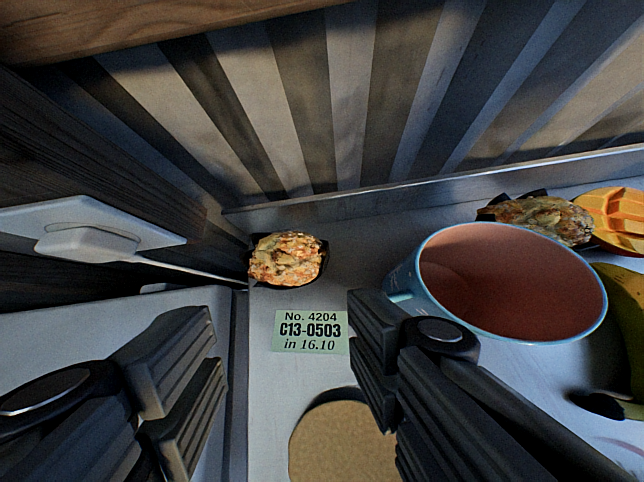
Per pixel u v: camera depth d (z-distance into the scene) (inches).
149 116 6.25
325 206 9.38
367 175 10.94
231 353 12.31
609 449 5.68
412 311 6.02
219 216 12.90
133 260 6.72
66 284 15.97
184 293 12.22
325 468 5.83
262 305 9.14
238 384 11.87
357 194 8.73
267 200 12.22
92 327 11.76
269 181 10.19
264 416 7.00
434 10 4.75
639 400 5.71
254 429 6.85
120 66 5.06
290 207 9.08
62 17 3.31
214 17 3.52
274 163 8.80
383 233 10.42
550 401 6.34
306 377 7.46
